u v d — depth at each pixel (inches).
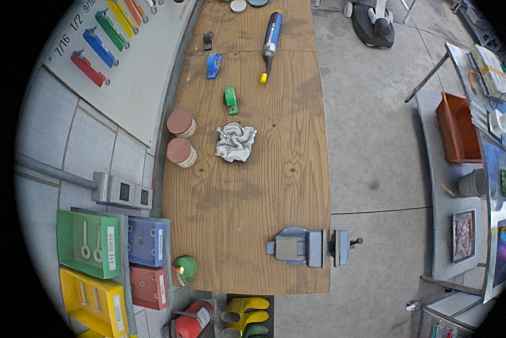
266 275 32.41
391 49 84.27
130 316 13.25
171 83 37.27
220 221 34.38
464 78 41.58
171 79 37.47
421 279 62.06
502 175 34.91
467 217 56.25
